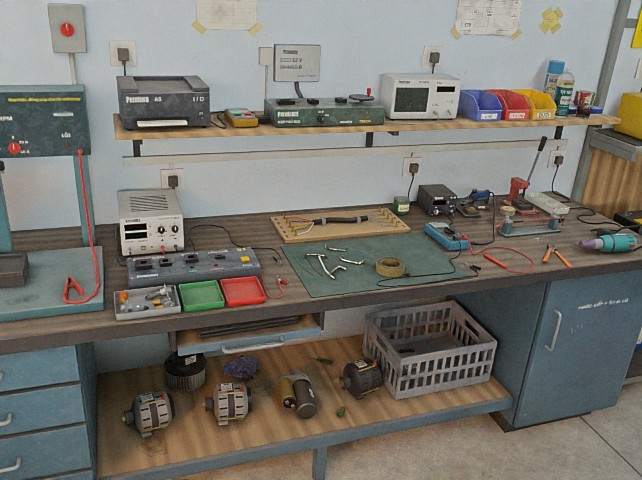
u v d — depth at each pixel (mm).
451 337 2761
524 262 2122
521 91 2478
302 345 2678
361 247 2150
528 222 2467
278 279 1886
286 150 2318
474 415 2391
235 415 2169
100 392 2317
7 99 1732
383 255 2101
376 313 2592
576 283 2204
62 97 1777
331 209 2473
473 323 2572
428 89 2183
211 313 1706
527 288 2287
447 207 2461
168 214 1973
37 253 1909
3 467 1741
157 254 2016
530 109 2353
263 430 2181
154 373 2441
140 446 2077
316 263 2016
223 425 2193
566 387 2440
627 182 2960
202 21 2034
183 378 2324
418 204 2555
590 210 2637
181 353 1749
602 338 2384
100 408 2237
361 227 2284
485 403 2389
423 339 2752
